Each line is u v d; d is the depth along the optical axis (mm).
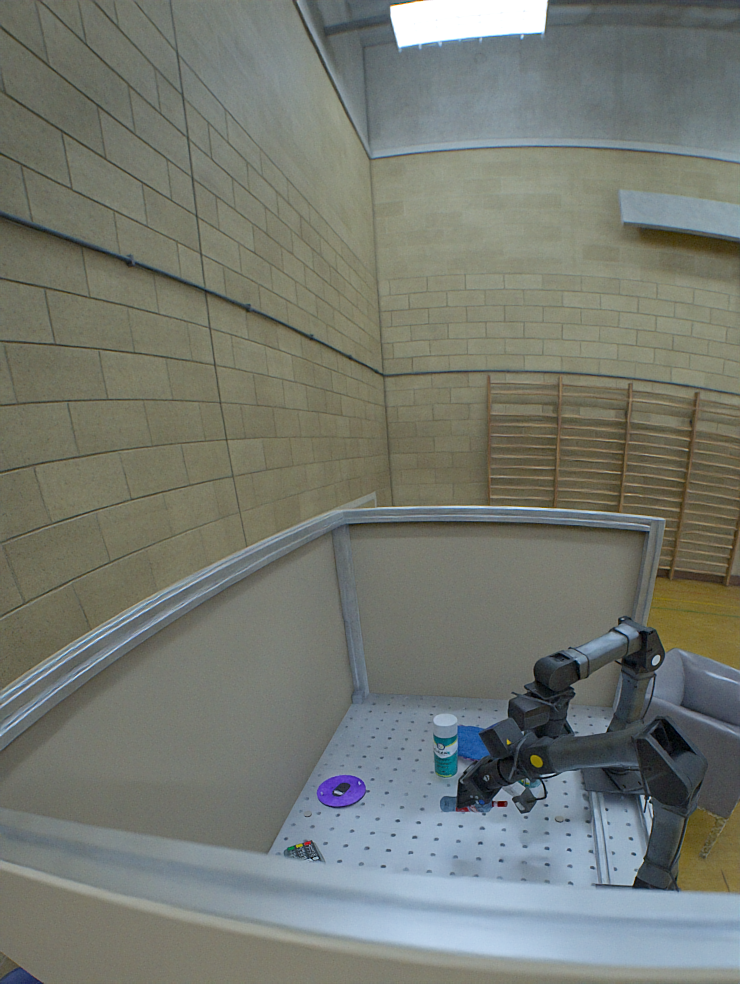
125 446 1414
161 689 676
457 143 2431
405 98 2080
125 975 292
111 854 224
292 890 210
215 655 810
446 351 4354
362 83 1925
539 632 1418
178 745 734
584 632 1390
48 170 566
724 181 2275
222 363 1822
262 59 941
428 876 205
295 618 1117
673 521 5327
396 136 2413
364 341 3792
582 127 2150
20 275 694
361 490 4476
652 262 3171
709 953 164
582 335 3987
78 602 1398
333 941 180
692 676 2195
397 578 1370
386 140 2451
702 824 2230
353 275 3107
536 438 4994
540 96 1957
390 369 4575
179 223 1127
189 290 1385
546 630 1409
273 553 888
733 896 185
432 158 2593
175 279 1263
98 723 554
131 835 229
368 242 3237
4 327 741
